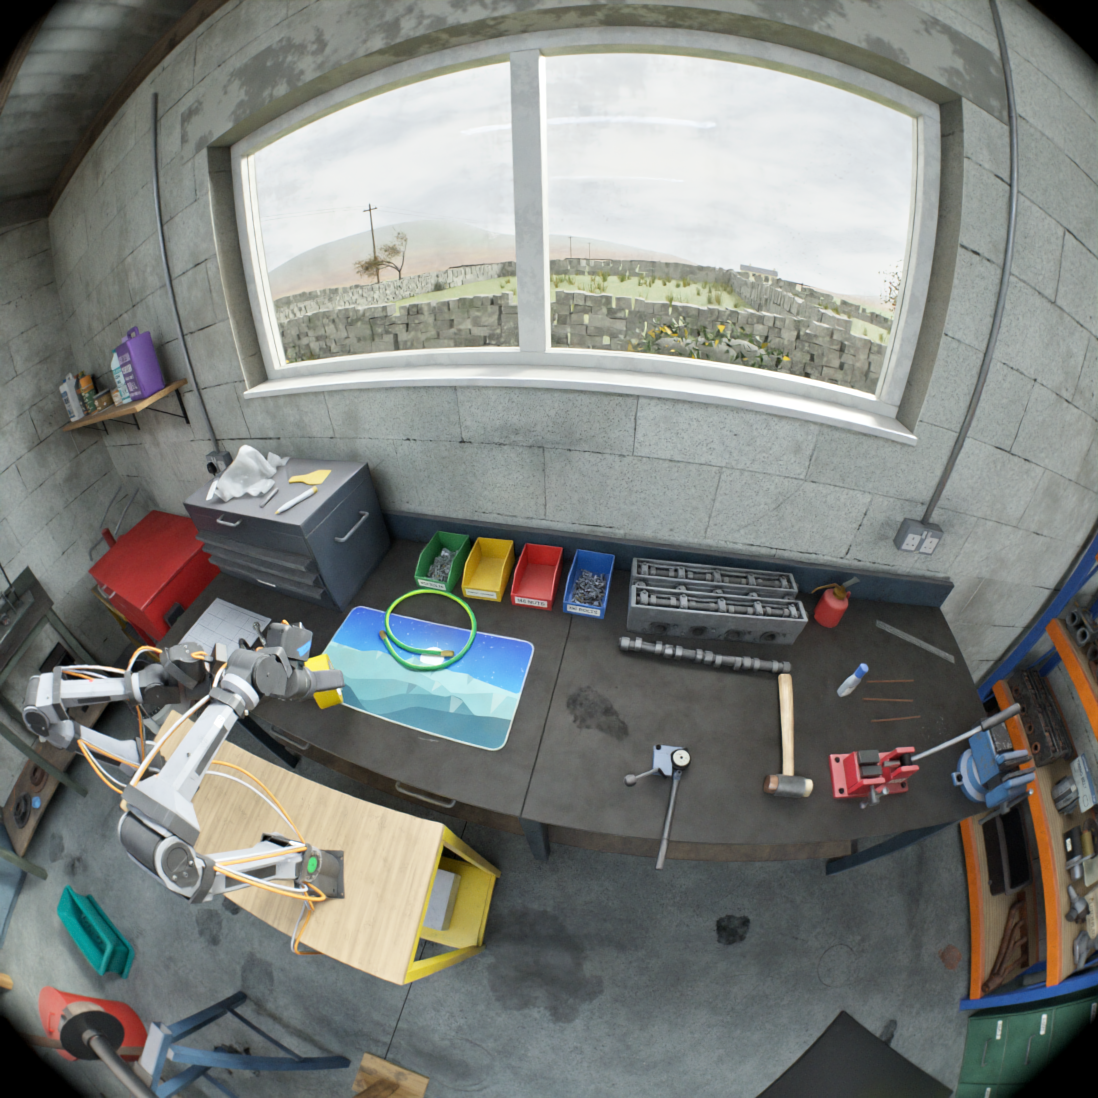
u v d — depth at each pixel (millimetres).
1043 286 341
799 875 1028
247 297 969
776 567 1009
